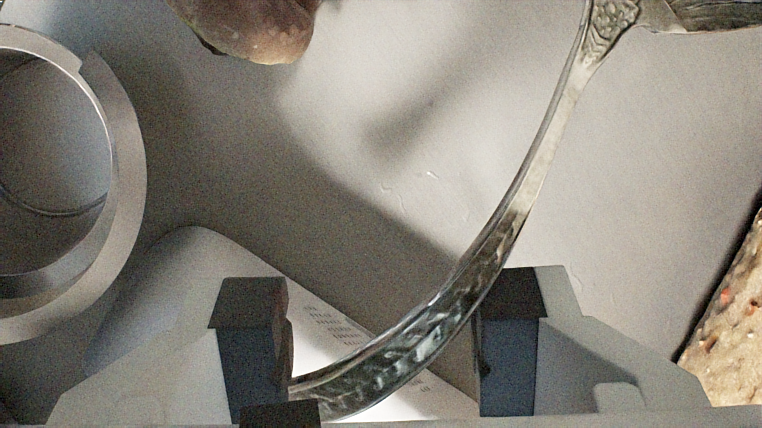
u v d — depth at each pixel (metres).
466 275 0.120
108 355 0.224
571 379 0.114
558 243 0.306
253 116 0.282
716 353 0.280
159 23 0.271
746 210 0.314
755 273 0.275
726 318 0.282
